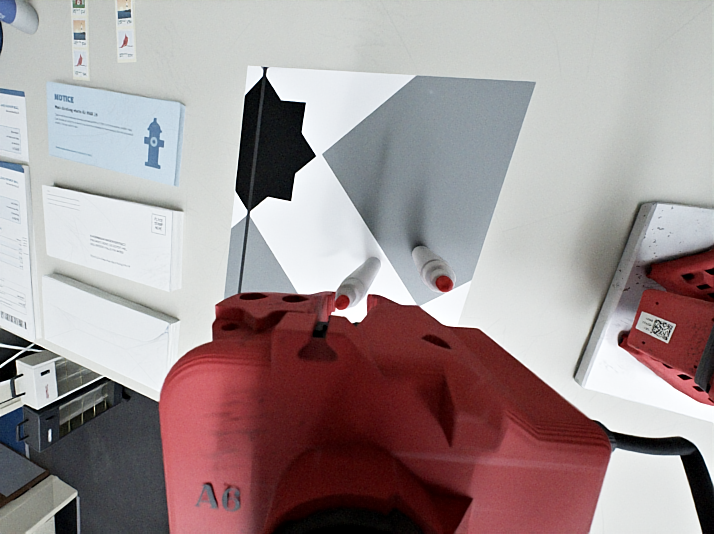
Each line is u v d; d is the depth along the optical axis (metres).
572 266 0.186
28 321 0.379
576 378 0.193
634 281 0.169
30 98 0.316
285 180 0.237
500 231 0.195
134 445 1.663
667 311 0.131
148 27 0.254
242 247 0.262
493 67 0.181
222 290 0.279
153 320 0.294
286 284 0.254
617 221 0.175
